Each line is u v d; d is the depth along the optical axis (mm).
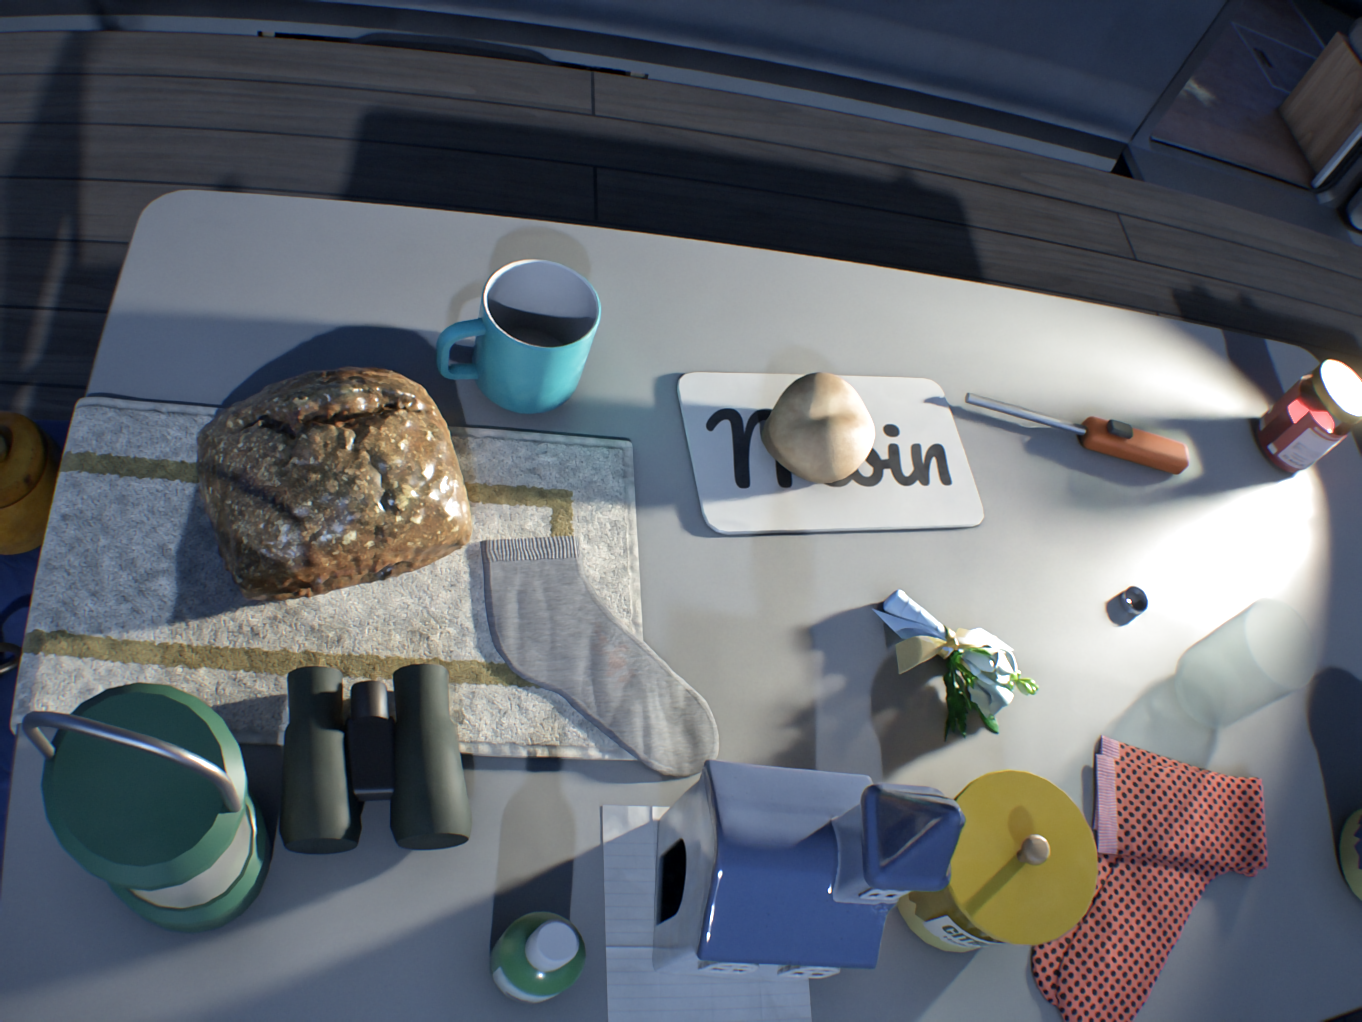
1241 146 2686
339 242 842
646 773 689
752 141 2112
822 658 763
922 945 673
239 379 757
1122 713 802
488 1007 591
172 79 1835
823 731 734
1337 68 2625
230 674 647
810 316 925
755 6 2144
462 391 800
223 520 645
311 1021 561
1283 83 3018
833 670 760
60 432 974
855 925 552
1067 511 890
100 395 722
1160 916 717
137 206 1670
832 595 791
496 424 793
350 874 610
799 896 544
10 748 818
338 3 2050
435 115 1936
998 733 767
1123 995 681
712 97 2154
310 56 1945
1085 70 2302
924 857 491
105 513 675
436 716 632
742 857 539
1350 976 729
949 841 483
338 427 652
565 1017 599
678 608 754
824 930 548
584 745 684
